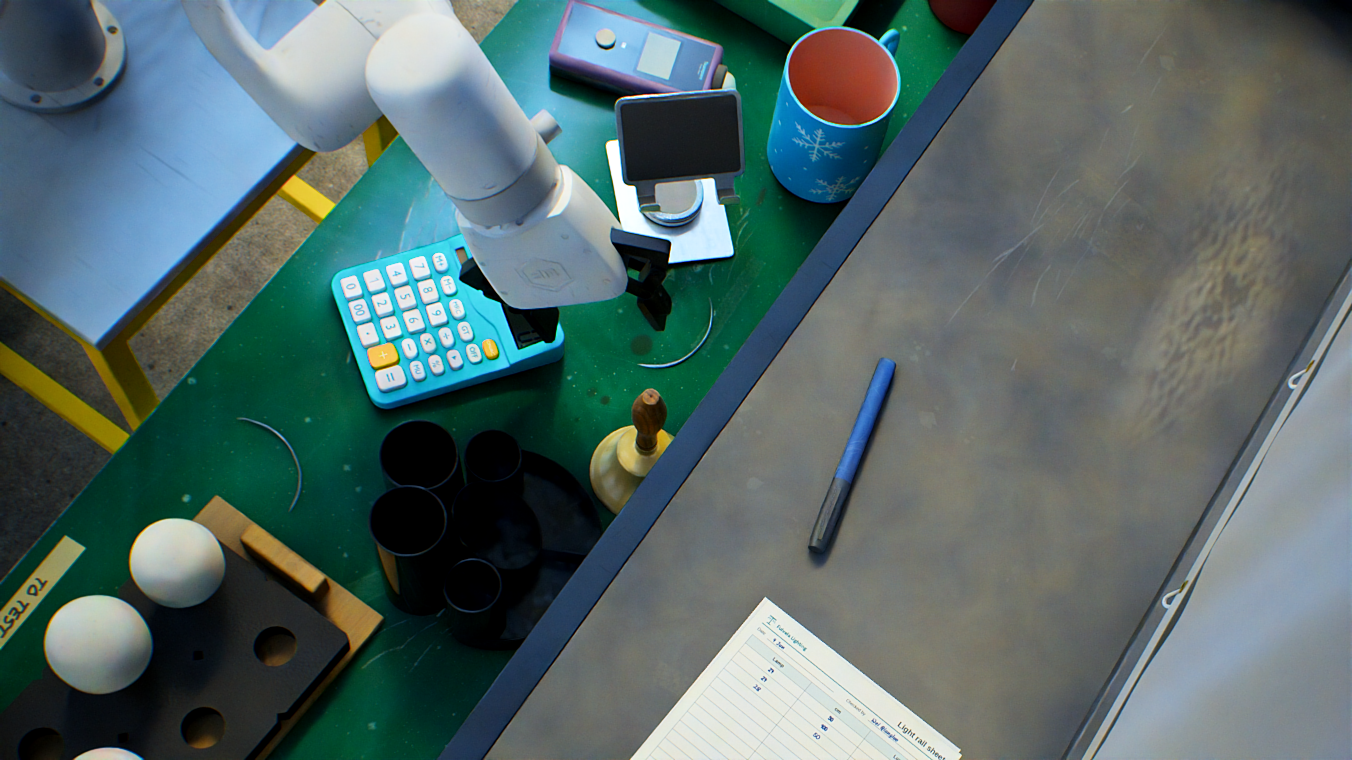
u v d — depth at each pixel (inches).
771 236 57.67
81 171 59.57
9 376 73.53
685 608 39.69
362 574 51.55
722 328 56.29
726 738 38.91
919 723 39.90
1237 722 26.71
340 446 52.62
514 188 45.08
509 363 53.59
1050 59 46.31
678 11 59.64
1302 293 45.59
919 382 42.61
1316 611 25.45
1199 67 47.18
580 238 47.13
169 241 59.41
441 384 53.19
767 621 39.94
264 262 85.44
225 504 51.04
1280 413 42.31
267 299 53.59
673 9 59.62
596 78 57.39
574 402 54.52
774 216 57.92
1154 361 44.08
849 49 56.03
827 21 60.50
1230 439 43.82
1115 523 42.47
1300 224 46.24
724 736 38.92
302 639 49.42
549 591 52.37
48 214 58.87
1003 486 42.19
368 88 42.49
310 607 49.74
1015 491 42.21
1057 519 42.20
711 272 56.83
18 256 58.22
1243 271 45.44
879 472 41.66
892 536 41.22
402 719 50.48
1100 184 45.40
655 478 40.51
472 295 54.09
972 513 41.81
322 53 43.18
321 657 49.37
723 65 59.33
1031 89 45.89
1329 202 46.65
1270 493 36.83
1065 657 41.13
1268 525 35.45
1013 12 46.54
